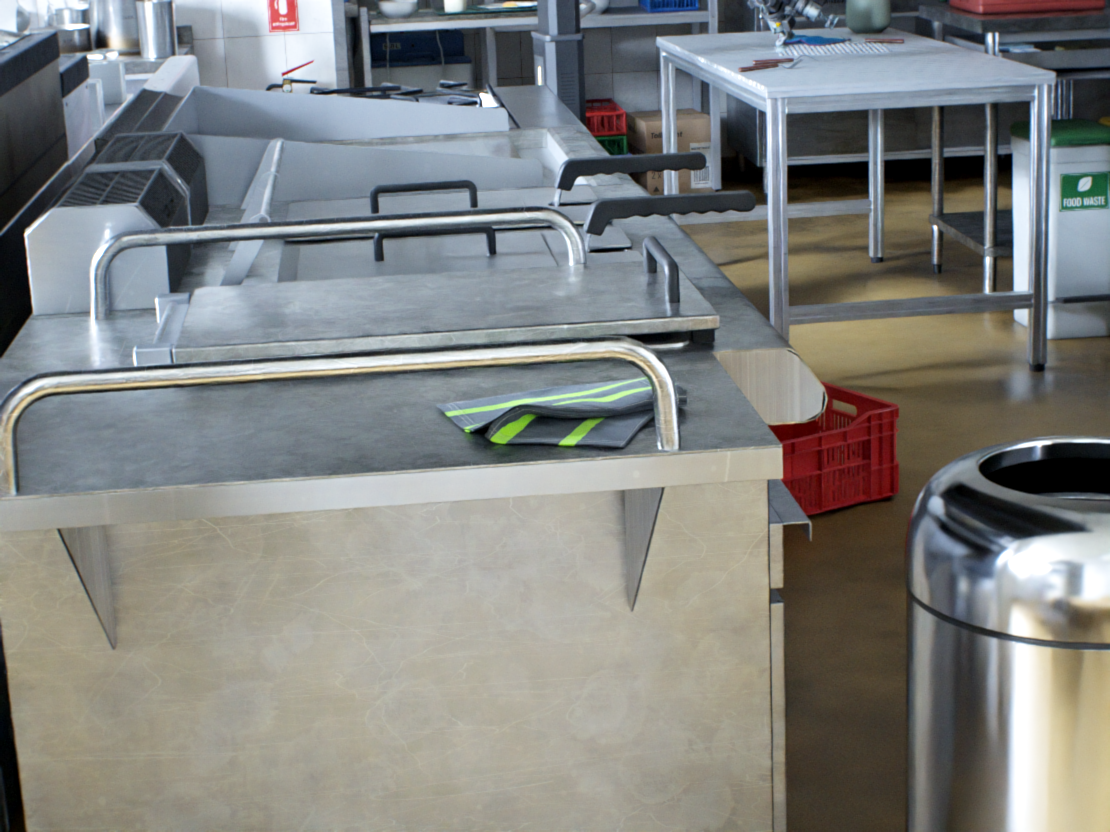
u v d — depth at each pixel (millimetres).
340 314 2334
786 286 5570
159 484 1834
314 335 2235
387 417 2024
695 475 1874
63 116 3729
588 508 2262
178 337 2256
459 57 8825
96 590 2116
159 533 2221
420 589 2266
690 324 2254
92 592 2087
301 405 2083
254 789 2306
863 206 7245
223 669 2267
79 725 2267
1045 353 5711
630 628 2302
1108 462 2236
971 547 1982
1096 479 2251
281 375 1821
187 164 3099
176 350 2205
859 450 4595
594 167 3159
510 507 2253
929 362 5874
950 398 5486
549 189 3322
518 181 3399
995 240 6440
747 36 6921
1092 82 8621
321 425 2005
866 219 8150
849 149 8616
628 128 9078
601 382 2123
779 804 2403
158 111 3762
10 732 3394
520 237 2900
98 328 2479
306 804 2318
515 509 2254
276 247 2958
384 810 2329
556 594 2284
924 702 2079
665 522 2275
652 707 2329
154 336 2423
